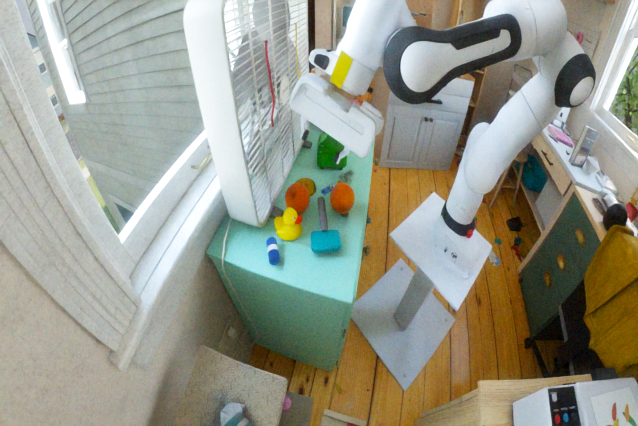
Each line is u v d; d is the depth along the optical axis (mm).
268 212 703
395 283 1330
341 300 548
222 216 722
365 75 401
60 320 221
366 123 455
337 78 408
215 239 665
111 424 295
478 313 1153
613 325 318
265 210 672
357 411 906
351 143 484
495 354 971
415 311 1009
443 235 720
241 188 569
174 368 541
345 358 1079
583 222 685
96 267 297
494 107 2237
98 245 298
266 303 731
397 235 830
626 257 314
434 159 1975
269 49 619
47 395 171
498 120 481
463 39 265
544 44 251
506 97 1965
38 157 175
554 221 956
